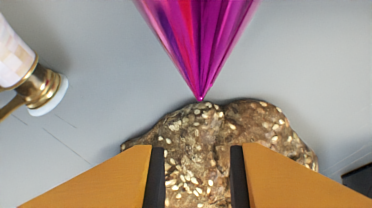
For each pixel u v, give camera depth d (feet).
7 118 1.540
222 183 1.489
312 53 1.449
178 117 1.498
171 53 0.919
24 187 1.653
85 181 0.355
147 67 1.467
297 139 1.522
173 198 1.524
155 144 1.531
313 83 1.491
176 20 0.922
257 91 1.502
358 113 1.535
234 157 0.406
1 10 1.390
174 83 1.489
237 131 1.481
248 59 1.456
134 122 1.547
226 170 1.487
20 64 1.358
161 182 0.394
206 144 1.483
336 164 1.617
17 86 1.374
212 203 1.495
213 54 0.893
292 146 1.522
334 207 0.309
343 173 1.632
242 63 1.462
